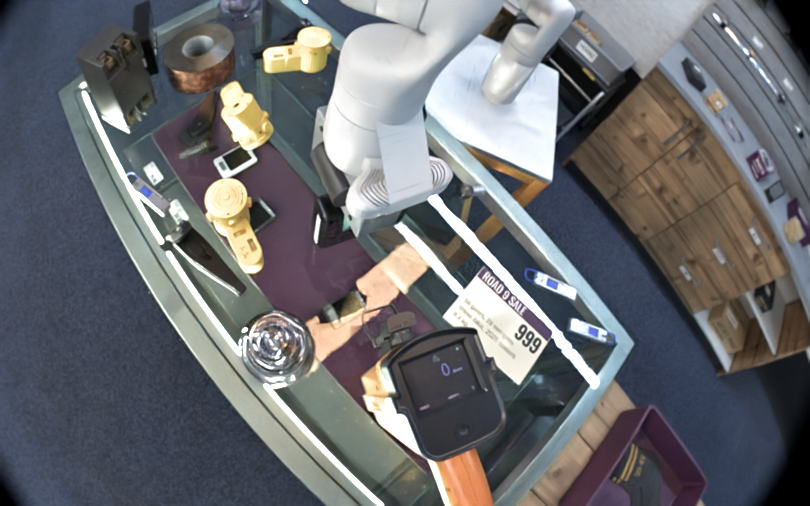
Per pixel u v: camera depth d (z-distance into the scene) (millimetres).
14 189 1328
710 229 1426
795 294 1414
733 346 1659
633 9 1480
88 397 1160
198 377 1305
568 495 646
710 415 1676
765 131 1221
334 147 336
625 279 1833
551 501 656
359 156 330
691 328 1838
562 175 1964
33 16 1690
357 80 266
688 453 645
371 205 316
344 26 2033
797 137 1062
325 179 386
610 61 1503
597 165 1782
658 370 1698
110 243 1386
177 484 1140
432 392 331
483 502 330
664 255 1729
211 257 493
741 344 1617
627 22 1556
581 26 1626
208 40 572
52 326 1205
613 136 1613
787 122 1080
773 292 1380
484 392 334
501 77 881
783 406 1700
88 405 1149
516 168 907
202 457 1204
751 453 1647
